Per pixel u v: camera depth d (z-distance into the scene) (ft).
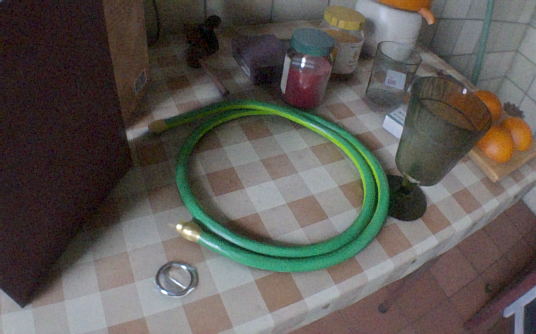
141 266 1.045
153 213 1.193
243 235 1.165
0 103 0.653
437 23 3.135
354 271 1.097
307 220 1.231
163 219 1.180
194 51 1.895
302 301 1.013
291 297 1.019
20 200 0.797
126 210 1.189
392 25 1.946
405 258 1.144
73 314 0.900
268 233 1.179
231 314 0.966
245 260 1.057
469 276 3.760
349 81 1.926
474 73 3.151
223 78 1.828
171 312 0.951
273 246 1.095
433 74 2.124
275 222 1.214
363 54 2.192
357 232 1.163
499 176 1.420
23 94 0.715
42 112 0.796
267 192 1.307
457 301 3.518
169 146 1.434
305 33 1.538
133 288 0.990
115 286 0.986
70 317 0.891
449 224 1.259
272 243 1.152
